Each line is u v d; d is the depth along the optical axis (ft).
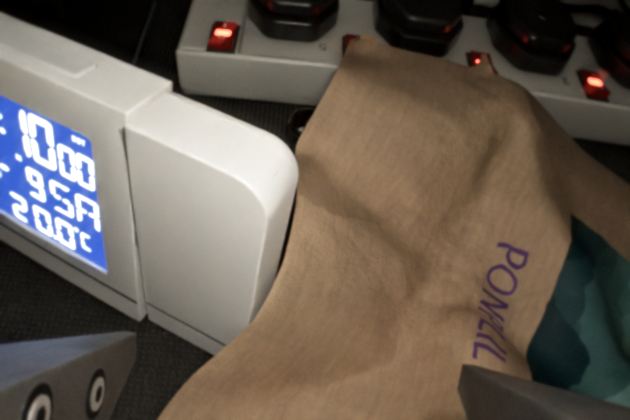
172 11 1.027
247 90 0.863
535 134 0.772
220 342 0.591
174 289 0.551
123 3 0.958
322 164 0.671
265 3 0.799
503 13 0.860
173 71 0.925
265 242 0.428
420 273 0.715
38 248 0.636
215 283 0.502
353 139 0.673
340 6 0.906
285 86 0.852
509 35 0.850
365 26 0.879
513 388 0.253
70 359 0.216
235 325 0.544
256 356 0.551
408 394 0.614
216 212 0.424
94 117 0.428
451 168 0.729
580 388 0.649
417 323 0.690
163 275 0.541
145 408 0.597
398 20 0.818
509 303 0.711
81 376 0.227
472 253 0.757
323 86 0.848
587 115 0.866
